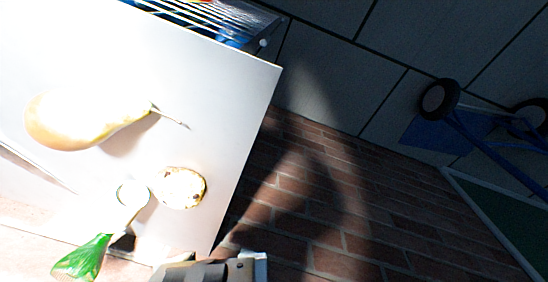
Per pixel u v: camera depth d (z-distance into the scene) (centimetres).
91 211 30.8
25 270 33.7
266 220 56.6
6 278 32.6
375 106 110.3
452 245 75.5
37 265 34.7
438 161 124.9
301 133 102.3
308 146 94.8
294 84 108.6
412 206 86.5
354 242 61.3
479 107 94.0
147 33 20.0
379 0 85.0
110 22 19.9
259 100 22.6
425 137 116.2
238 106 23.3
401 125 114.6
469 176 127.9
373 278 54.3
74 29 20.6
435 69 97.0
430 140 116.9
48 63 23.0
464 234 83.4
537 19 82.7
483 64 93.7
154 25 19.6
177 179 28.5
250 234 52.0
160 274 18.2
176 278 15.5
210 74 21.6
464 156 120.2
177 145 27.6
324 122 118.9
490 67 94.0
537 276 75.8
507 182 127.7
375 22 89.4
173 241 42.1
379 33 91.5
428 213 86.1
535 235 103.3
